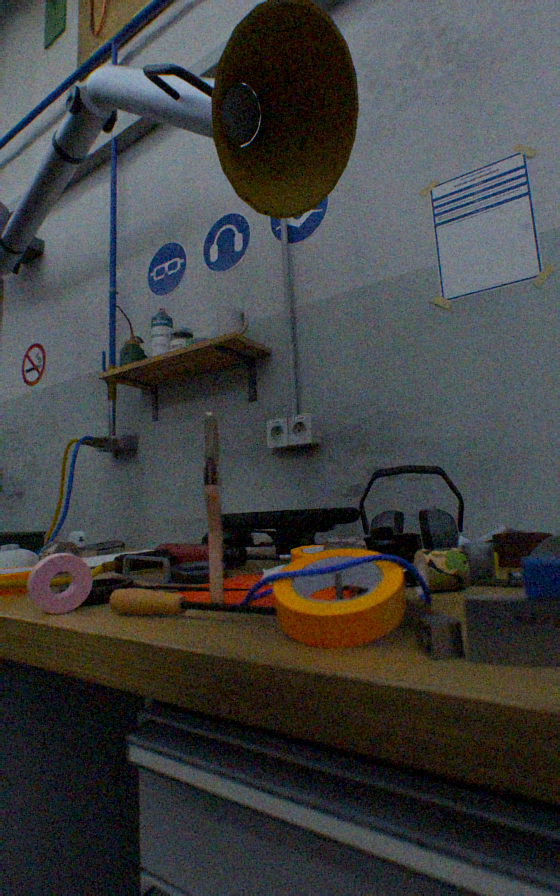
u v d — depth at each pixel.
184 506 1.395
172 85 0.823
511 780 0.244
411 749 0.273
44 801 0.693
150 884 0.423
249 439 1.282
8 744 0.660
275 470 1.227
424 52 1.090
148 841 0.428
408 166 1.090
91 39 1.876
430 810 0.290
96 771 0.771
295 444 1.139
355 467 1.104
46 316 1.911
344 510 0.866
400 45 1.126
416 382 1.040
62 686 0.738
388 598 0.362
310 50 0.652
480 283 0.979
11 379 2.027
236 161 0.715
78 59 1.919
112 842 0.781
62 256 1.884
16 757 0.667
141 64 1.702
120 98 1.008
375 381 1.094
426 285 1.044
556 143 0.919
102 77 1.056
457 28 1.050
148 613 0.491
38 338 1.931
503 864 0.245
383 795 0.307
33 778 0.684
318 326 1.191
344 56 0.653
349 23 1.213
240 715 0.342
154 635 0.418
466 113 1.024
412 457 1.031
